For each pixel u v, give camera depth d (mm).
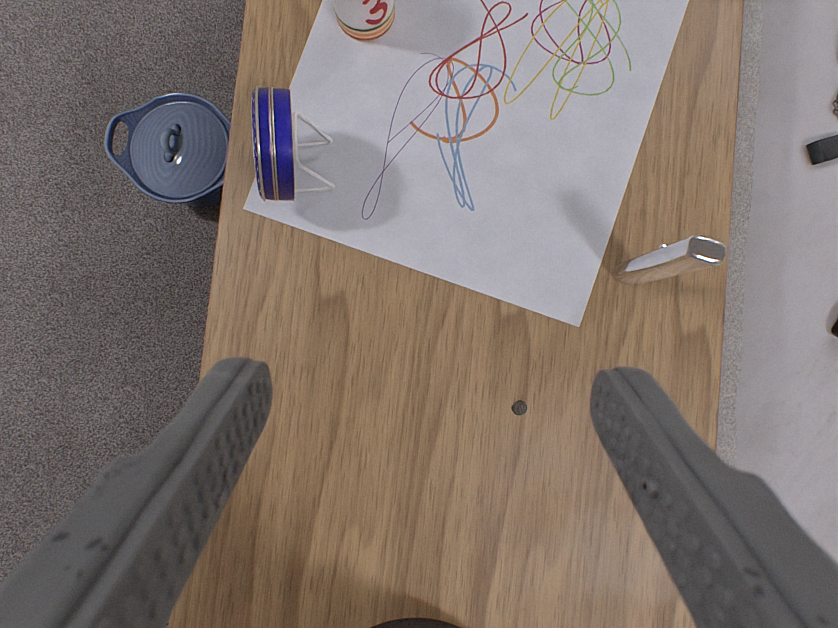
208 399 90
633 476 90
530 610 357
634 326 369
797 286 531
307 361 367
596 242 372
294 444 363
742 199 541
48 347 1104
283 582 358
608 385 102
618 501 362
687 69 381
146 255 1116
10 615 51
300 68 380
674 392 366
